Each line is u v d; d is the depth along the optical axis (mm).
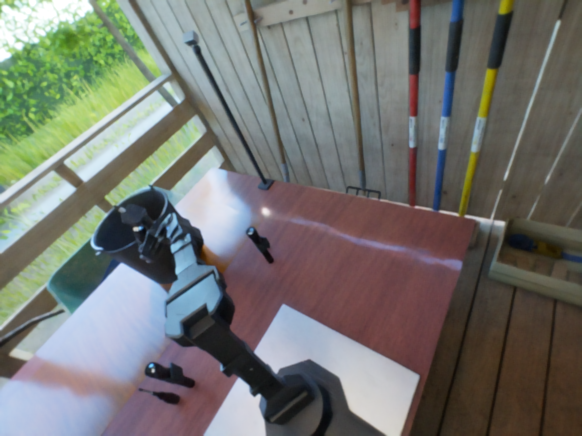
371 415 600
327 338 734
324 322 781
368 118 1455
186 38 824
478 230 1555
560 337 1147
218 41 1589
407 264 808
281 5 1199
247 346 449
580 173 1128
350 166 1798
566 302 1214
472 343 1234
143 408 798
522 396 1074
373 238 902
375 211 969
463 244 790
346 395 639
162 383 827
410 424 583
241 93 1815
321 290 847
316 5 1125
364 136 1557
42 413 899
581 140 1042
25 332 1642
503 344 1226
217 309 402
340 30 1196
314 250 951
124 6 1715
